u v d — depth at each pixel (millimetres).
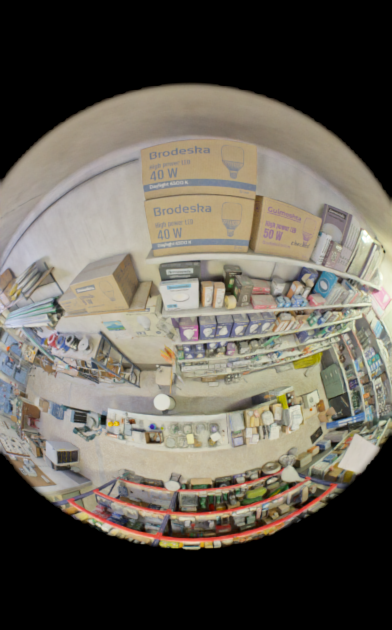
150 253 615
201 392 2620
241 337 1173
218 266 1022
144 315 1449
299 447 1285
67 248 725
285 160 279
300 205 529
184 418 1668
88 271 745
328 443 819
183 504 625
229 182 326
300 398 1603
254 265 1004
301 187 408
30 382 2183
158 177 312
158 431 1503
